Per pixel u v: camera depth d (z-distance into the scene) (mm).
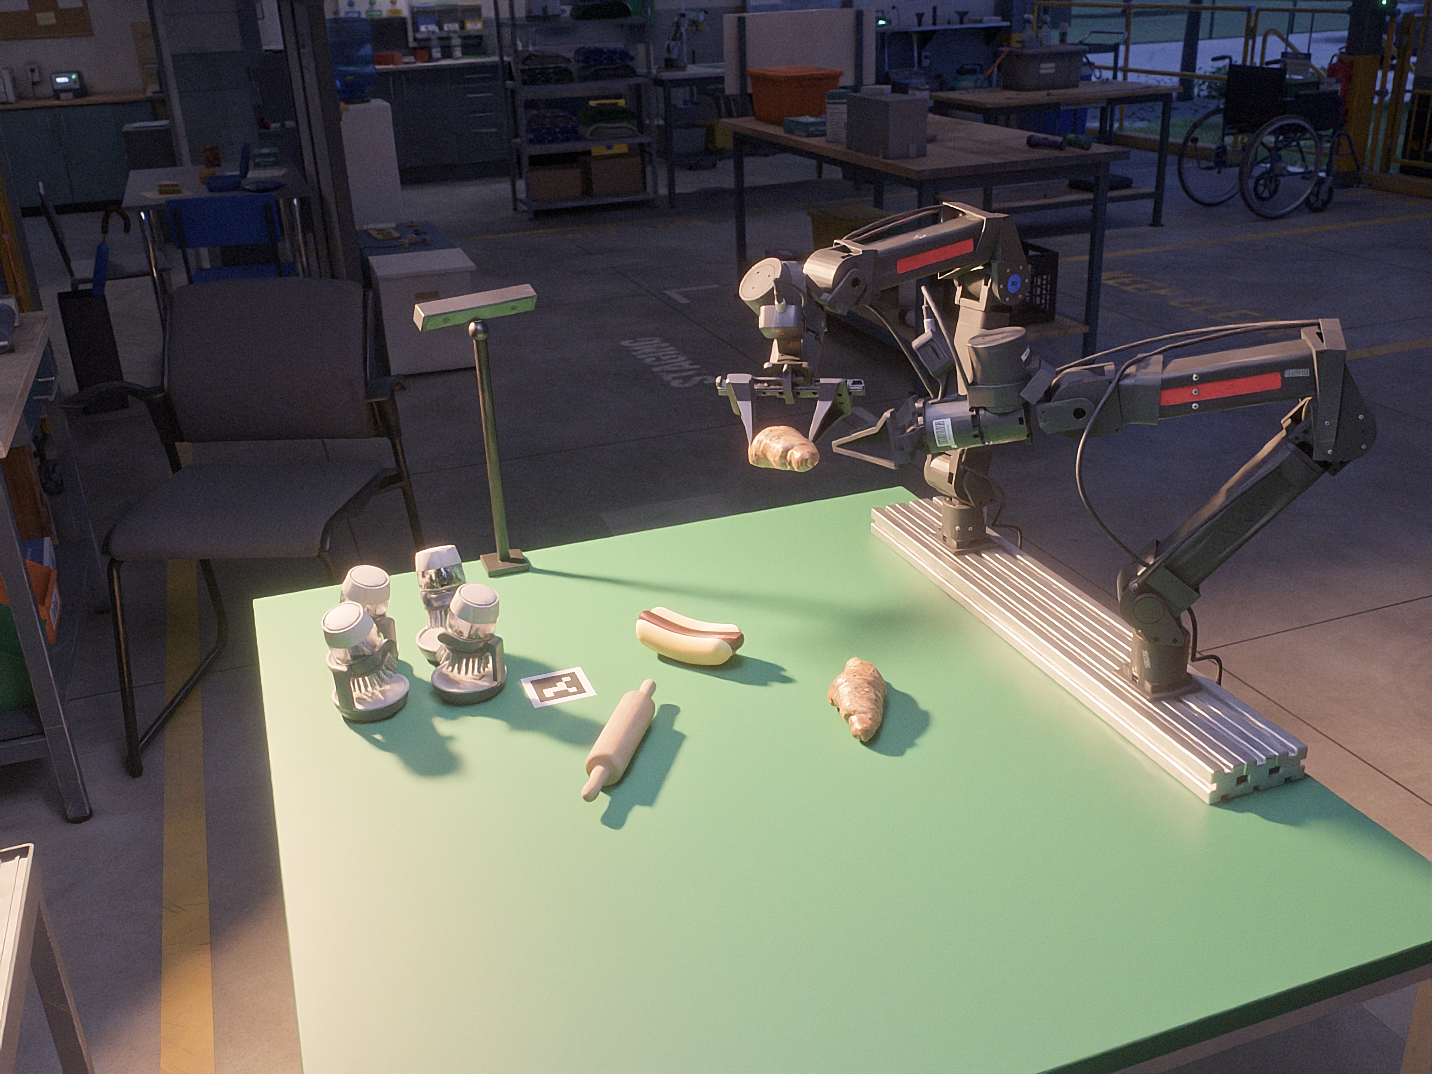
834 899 1235
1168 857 1274
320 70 5064
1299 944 1158
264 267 5601
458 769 1458
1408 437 4518
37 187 9777
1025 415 1390
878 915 1212
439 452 4728
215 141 7543
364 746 1508
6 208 4812
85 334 5187
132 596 3709
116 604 2761
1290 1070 2010
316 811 1394
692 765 1449
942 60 12443
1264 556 3687
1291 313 6067
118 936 2387
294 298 2996
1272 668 3119
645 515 4119
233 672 3281
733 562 1933
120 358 6068
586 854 1311
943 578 1821
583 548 1999
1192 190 9167
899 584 1846
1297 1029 2085
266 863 2569
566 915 1227
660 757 1466
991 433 1400
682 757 1464
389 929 1218
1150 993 1110
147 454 4820
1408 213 8140
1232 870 1253
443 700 1597
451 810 1387
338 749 1504
